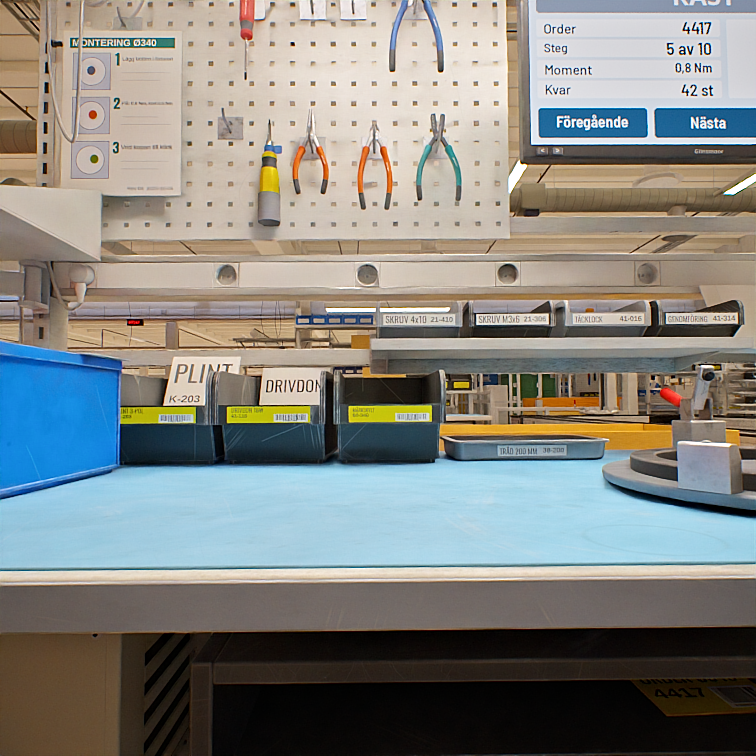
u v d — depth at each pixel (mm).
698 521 390
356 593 276
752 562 293
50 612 274
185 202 1035
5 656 353
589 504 459
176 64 1020
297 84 1048
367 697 476
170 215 1034
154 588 275
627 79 834
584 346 852
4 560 302
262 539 346
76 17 1049
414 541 338
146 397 893
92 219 968
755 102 834
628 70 835
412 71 1051
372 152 1041
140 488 564
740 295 1012
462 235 1038
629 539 340
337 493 524
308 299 1069
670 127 831
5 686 352
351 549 320
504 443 812
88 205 955
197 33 1050
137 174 1010
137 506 462
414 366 1024
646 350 884
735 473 410
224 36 1050
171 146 1013
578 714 448
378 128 1005
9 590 274
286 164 1040
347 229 1036
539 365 1026
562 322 888
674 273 1035
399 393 976
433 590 276
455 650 364
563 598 277
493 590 277
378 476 646
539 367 1026
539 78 833
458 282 1030
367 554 309
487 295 1040
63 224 878
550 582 277
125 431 771
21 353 516
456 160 997
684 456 436
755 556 301
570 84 833
